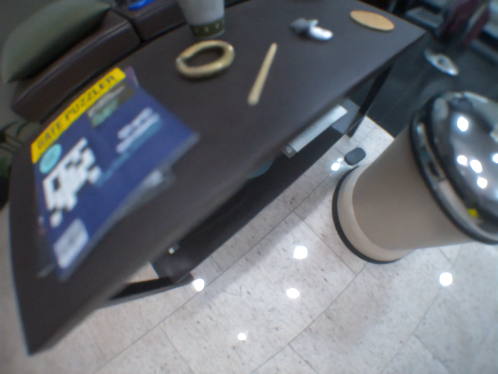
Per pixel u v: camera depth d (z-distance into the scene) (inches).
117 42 16.80
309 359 16.37
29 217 6.22
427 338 15.43
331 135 21.21
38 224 5.85
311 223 22.81
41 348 4.03
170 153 6.48
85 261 5.34
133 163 6.45
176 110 7.84
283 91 7.84
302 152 20.50
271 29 10.57
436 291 17.60
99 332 17.78
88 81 17.84
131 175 6.24
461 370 12.87
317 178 25.10
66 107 9.45
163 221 5.85
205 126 7.29
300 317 18.51
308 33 9.58
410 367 14.34
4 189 25.59
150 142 6.78
